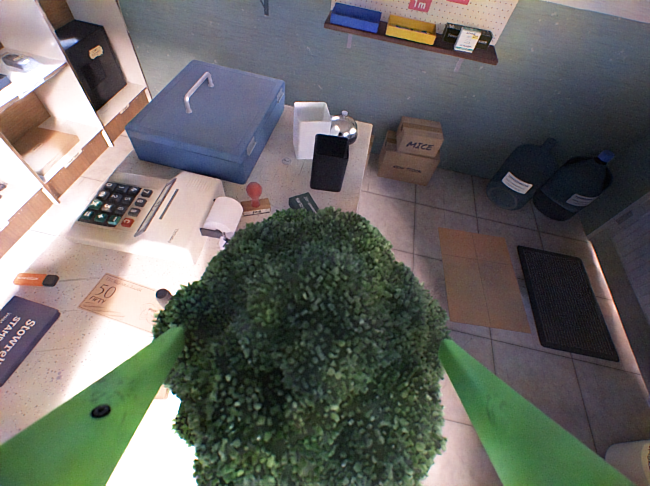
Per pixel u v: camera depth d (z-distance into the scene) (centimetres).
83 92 165.6
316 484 9.8
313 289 9.1
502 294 166.2
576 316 163.3
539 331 156.2
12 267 144.0
